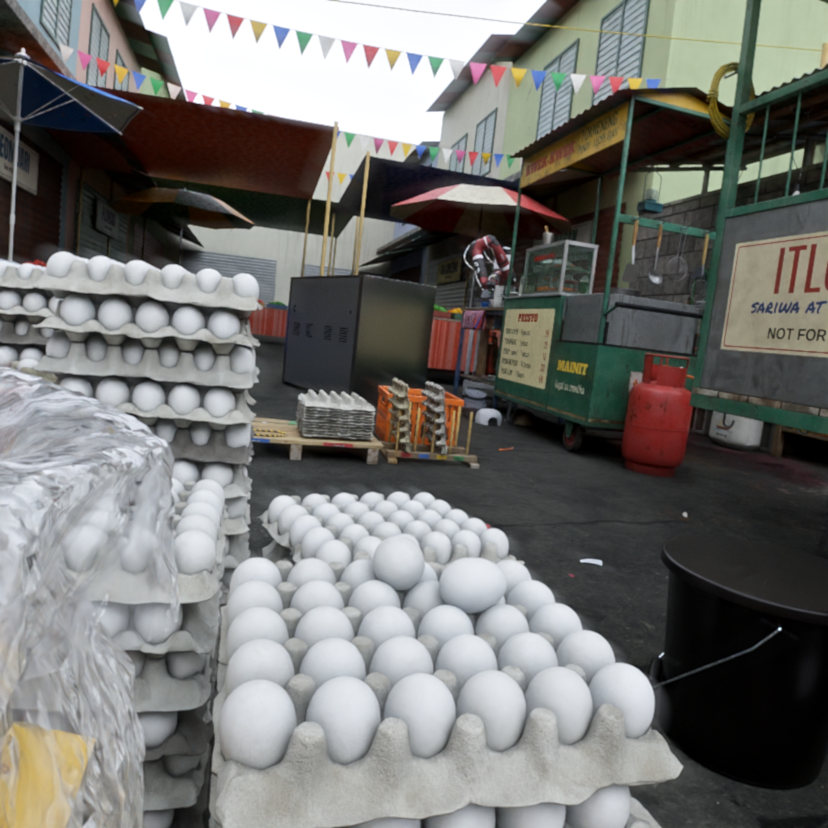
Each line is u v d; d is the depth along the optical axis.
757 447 4.201
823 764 0.850
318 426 2.484
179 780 0.599
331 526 0.820
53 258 0.806
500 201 6.673
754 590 0.770
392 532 0.815
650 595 1.435
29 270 1.184
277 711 0.341
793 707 0.758
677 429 2.882
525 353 3.909
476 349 6.093
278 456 2.474
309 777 0.328
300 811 0.320
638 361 3.148
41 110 4.822
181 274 0.849
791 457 4.126
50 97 4.662
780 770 0.780
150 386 0.841
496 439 3.518
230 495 0.881
